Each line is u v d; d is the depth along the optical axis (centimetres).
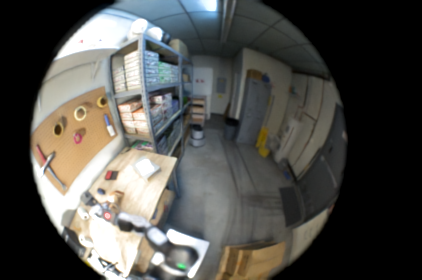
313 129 82.0
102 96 54.6
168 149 139.8
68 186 27.6
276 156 191.6
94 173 61.2
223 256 57.8
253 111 200.4
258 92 170.0
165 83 95.4
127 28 38.5
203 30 99.1
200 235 90.5
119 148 96.2
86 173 51.6
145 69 54.9
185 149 238.4
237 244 70.3
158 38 57.4
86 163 51.4
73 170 36.5
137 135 94.7
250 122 218.8
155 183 69.3
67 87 20.4
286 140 156.9
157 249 16.9
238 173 176.1
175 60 143.8
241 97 225.1
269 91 157.5
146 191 62.8
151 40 44.9
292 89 132.5
